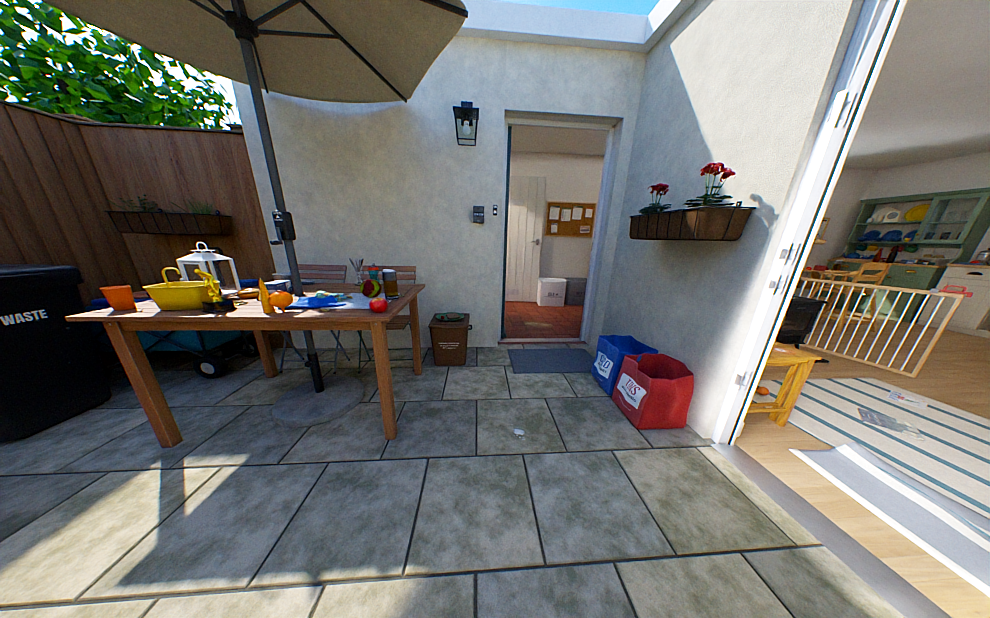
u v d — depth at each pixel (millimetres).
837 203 4364
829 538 930
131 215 1736
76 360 1413
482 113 1912
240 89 1764
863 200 4212
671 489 1104
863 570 841
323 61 1504
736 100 1227
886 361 2408
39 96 4550
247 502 1006
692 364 1471
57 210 1672
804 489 1120
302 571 805
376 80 1665
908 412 1657
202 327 1094
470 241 2187
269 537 893
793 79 1005
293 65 1531
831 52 898
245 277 2145
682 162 1548
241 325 1104
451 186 2047
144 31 1232
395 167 1977
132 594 746
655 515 998
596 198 4046
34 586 756
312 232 2073
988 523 981
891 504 1057
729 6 1263
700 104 1425
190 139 1832
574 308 3986
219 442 1288
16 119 1523
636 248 1992
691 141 1484
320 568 814
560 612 731
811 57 951
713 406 1339
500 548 879
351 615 715
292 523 938
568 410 1599
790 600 769
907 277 3678
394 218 2087
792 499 1070
